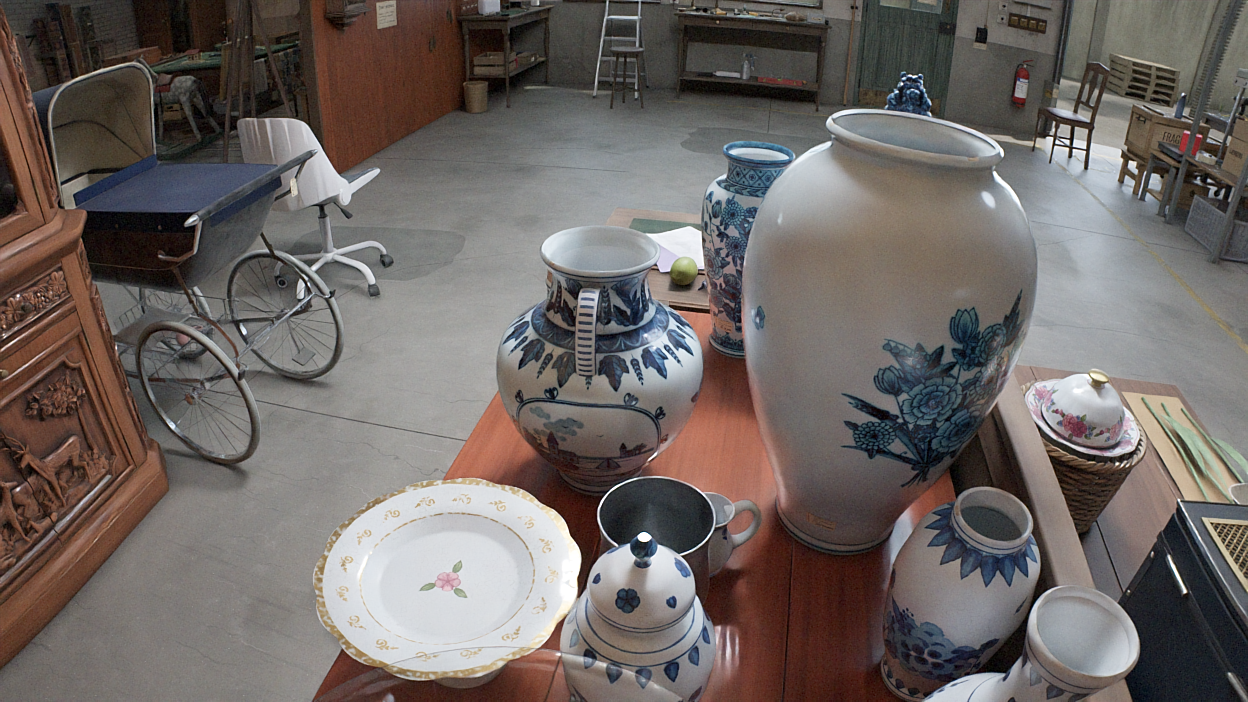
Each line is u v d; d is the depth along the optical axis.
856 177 0.664
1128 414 0.884
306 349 2.262
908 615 0.624
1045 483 0.721
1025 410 0.844
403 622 0.649
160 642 1.495
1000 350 0.658
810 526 0.888
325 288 2.331
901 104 1.001
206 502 1.964
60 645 1.427
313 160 2.678
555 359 0.850
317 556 1.825
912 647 0.633
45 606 1.466
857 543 0.885
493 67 6.368
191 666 1.451
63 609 1.524
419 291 3.207
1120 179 5.440
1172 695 0.440
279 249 3.630
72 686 1.335
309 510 1.978
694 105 6.684
